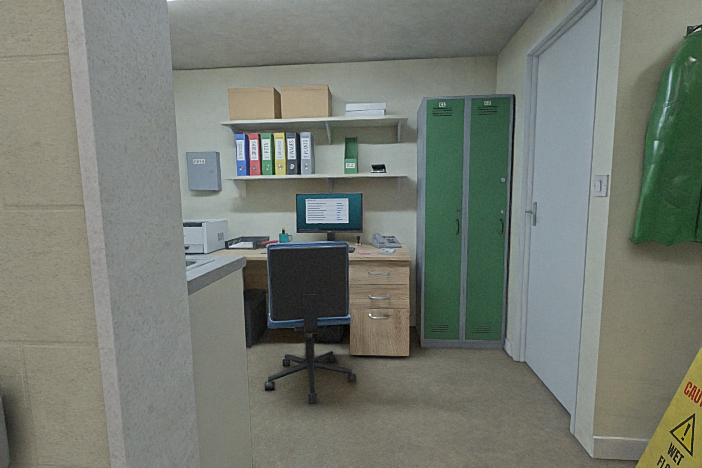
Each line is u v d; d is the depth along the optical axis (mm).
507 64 2612
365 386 2169
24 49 545
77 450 623
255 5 2070
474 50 2766
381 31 2422
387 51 2762
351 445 1660
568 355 1875
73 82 533
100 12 553
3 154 569
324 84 2980
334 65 2955
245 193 3131
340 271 1925
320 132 3030
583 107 1727
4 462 591
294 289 1905
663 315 1474
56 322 596
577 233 1784
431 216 2575
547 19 1974
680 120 1258
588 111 1685
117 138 587
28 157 566
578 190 1774
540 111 2200
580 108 1753
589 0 1610
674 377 1500
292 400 2031
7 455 596
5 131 564
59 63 543
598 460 1546
